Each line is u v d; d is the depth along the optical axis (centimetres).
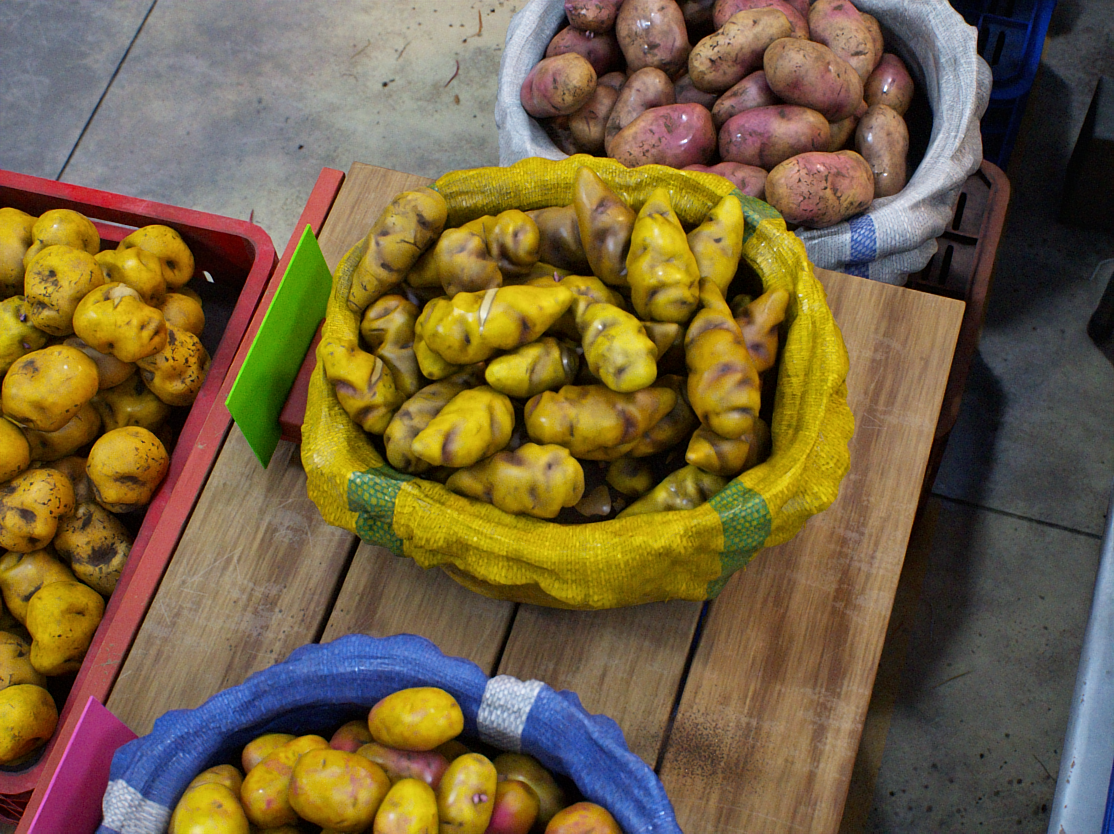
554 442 98.4
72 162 225.3
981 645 186.5
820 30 150.7
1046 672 184.7
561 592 97.8
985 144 193.3
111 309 129.2
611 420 98.3
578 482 97.3
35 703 120.2
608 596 98.3
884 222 141.4
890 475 116.1
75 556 129.6
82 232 138.4
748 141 143.8
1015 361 203.1
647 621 112.1
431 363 100.8
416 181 130.1
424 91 227.6
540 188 109.9
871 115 146.7
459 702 92.2
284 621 113.6
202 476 119.2
